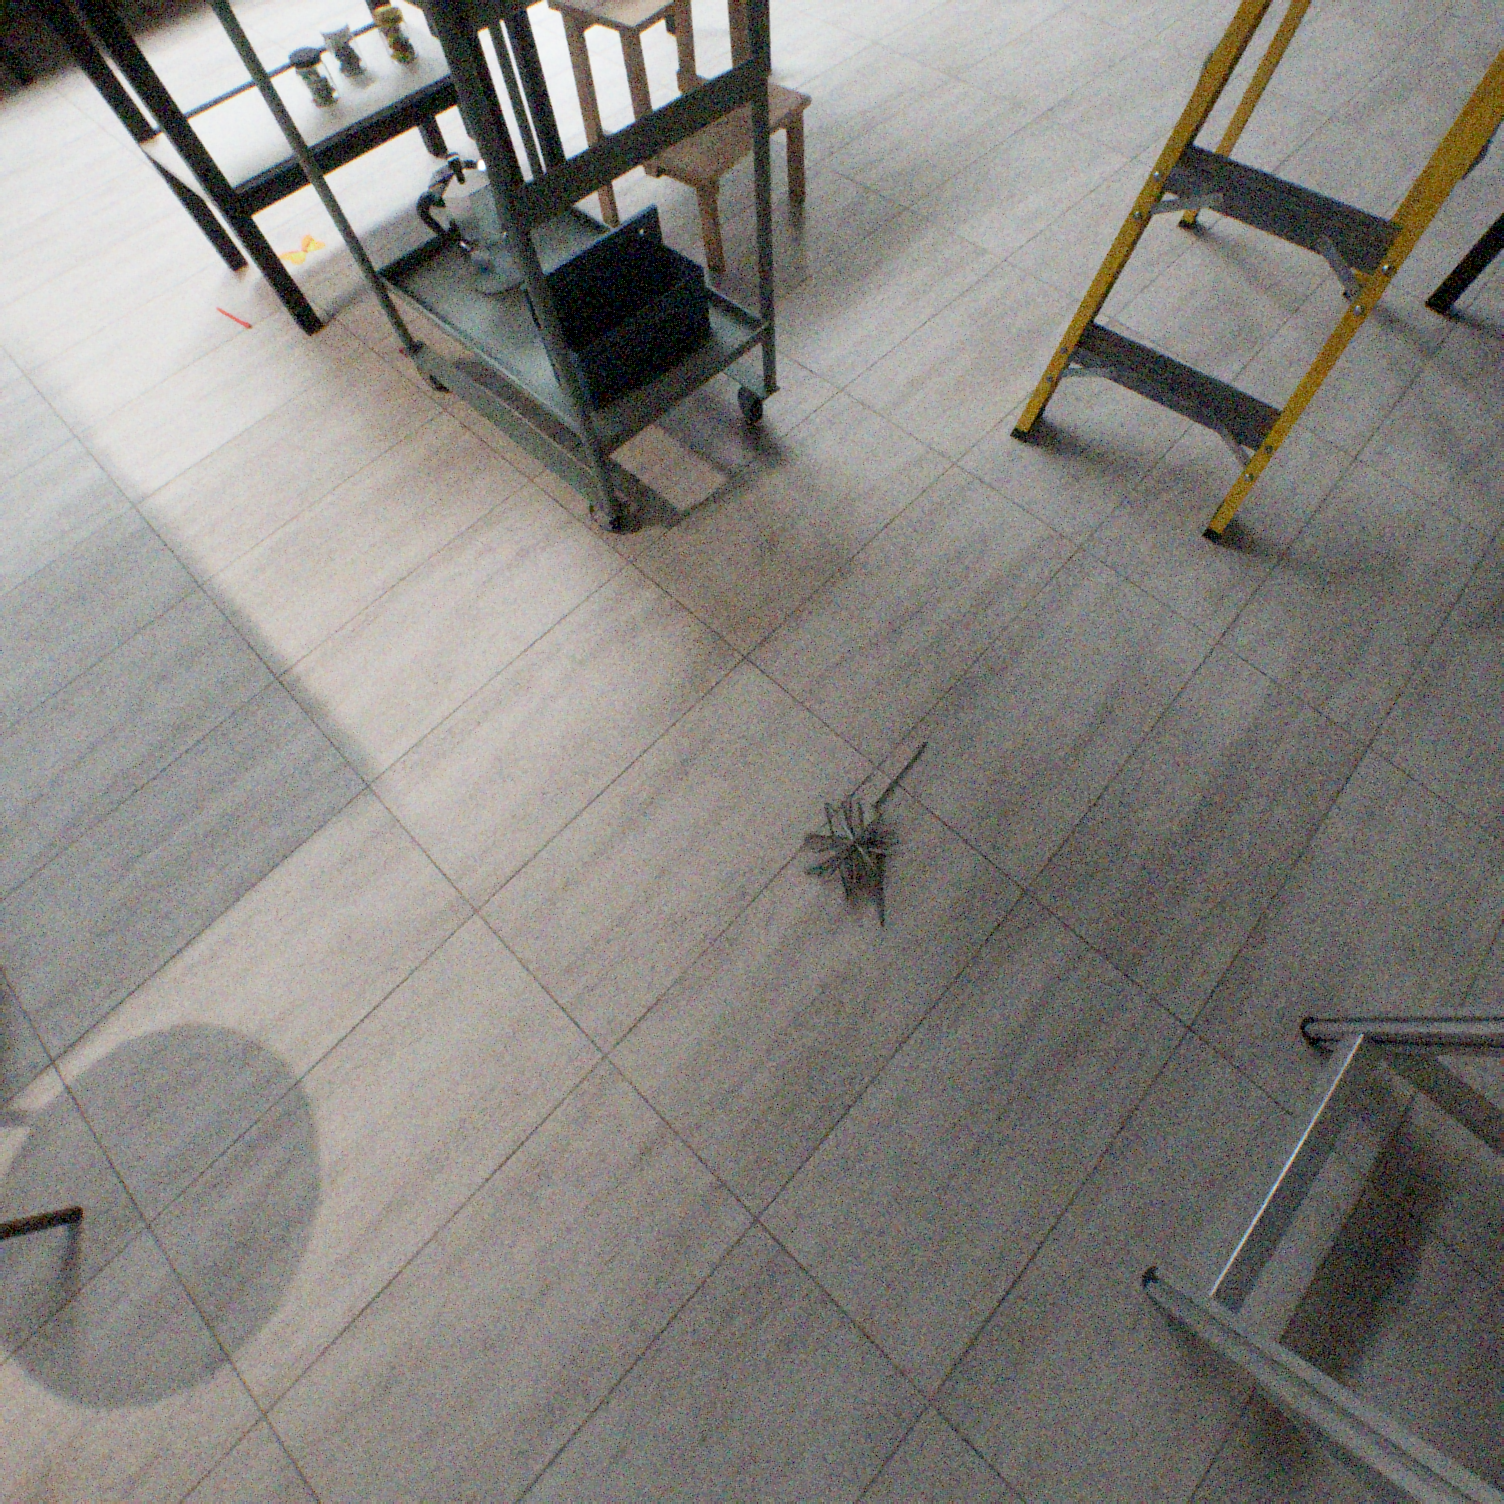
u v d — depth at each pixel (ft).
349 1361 2.908
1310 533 4.477
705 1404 2.845
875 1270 3.022
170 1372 2.891
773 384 4.464
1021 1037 3.377
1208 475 4.664
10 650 4.287
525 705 4.081
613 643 4.226
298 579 4.447
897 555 4.436
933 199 5.836
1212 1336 2.430
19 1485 2.739
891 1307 2.968
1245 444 4.035
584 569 4.431
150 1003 3.475
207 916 3.641
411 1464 2.772
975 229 5.675
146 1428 2.815
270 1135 3.245
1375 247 3.182
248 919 3.634
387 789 3.899
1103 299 4.195
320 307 5.447
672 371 3.998
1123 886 3.642
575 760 3.949
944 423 4.853
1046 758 3.915
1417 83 6.568
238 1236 3.086
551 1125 3.259
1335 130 6.242
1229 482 4.640
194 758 3.986
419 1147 3.225
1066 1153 3.182
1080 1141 3.200
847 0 7.218
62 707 4.126
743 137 4.957
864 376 5.033
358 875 3.717
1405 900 3.583
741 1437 2.801
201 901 3.672
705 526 4.541
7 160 6.419
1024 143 6.152
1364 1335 2.884
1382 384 4.985
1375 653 4.138
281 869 3.734
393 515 4.626
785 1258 3.045
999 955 3.524
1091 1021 3.397
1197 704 4.026
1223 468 4.686
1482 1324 2.885
